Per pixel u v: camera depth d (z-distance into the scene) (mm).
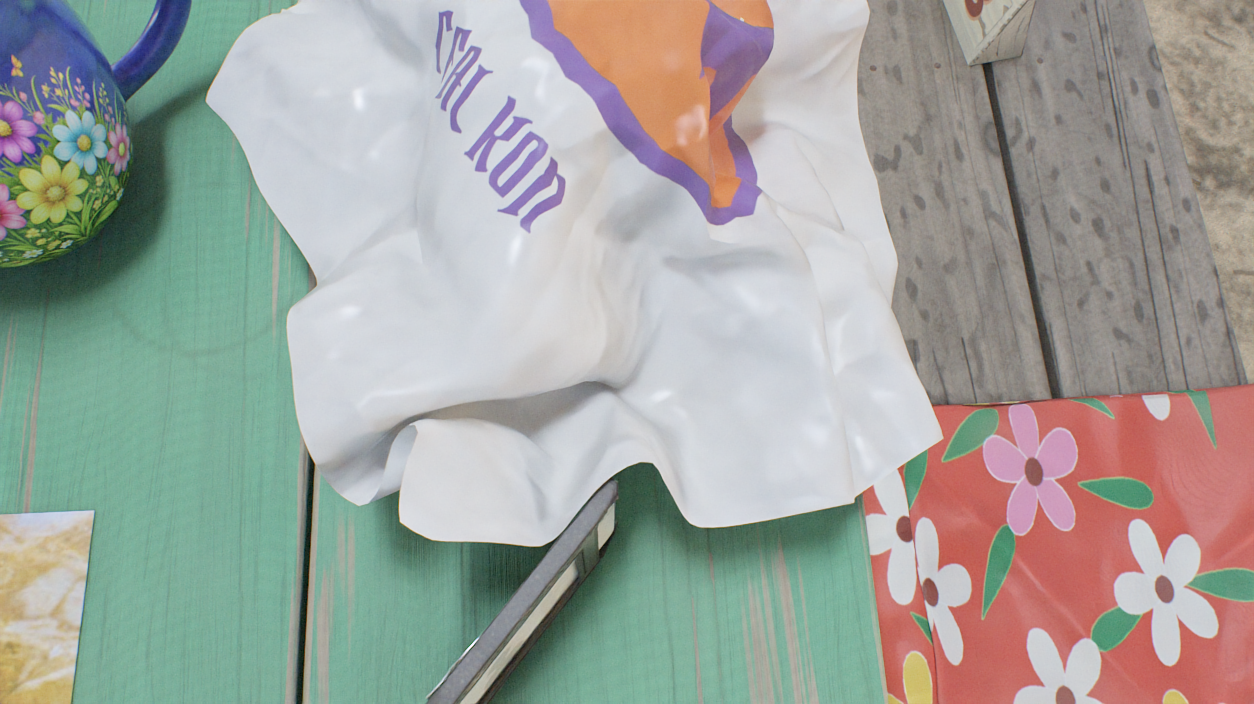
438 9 316
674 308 342
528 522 301
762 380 338
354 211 350
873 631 363
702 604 364
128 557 366
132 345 392
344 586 364
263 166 359
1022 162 782
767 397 336
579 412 331
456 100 302
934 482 682
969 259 754
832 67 416
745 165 384
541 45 295
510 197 288
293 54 357
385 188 346
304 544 371
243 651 356
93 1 442
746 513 327
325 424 279
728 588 366
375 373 283
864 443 348
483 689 335
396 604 362
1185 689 652
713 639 361
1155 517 688
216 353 391
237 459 378
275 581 364
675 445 338
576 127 289
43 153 333
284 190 354
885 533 665
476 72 298
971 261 754
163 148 420
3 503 371
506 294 285
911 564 657
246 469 377
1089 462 699
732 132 399
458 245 296
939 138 787
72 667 352
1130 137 791
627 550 370
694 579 367
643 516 374
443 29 317
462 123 301
